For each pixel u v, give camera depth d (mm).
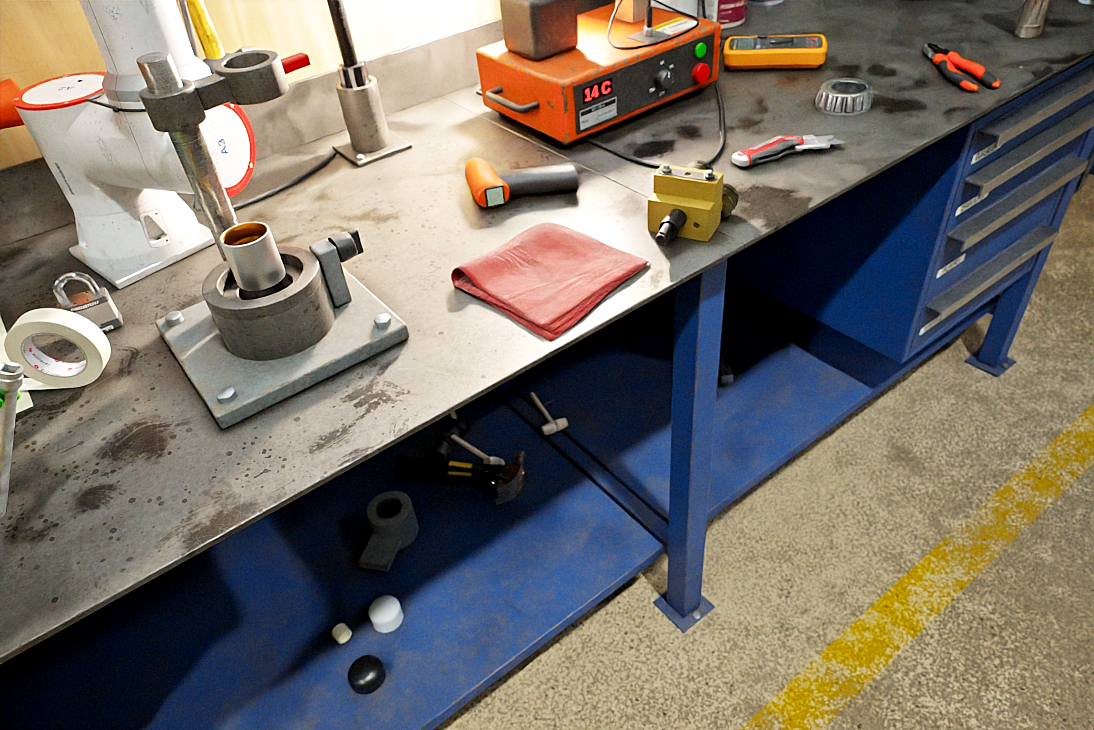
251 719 1284
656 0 1345
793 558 1644
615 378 1850
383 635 1378
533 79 1180
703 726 1394
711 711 1413
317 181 1199
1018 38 1377
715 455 1633
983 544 1632
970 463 1799
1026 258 1660
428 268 978
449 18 1400
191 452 757
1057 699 1383
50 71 1082
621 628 1554
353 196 1150
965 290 1566
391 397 793
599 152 1190
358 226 1078
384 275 974
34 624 623
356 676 1286
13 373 585
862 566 1615
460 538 1526
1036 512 1682
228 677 1345
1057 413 1895
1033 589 1546
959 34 1420
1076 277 2296
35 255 1091
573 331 851
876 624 1515
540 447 1696
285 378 801
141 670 1372
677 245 967
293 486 710
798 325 1942
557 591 1414
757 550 1666
